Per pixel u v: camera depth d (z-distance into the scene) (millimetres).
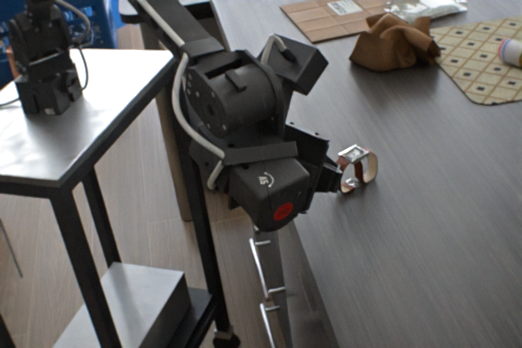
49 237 2492
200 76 729
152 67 1459
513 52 1211
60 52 1312
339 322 798
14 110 1379
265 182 743
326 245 909
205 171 803
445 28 1391
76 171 1208
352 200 978
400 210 948
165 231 2446
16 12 3386
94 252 2396
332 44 1389
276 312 2075
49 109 1336
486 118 1109
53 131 1289
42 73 1302
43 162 1204
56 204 1187
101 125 1285
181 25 785
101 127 1279
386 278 847
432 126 1107
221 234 2399
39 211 2629
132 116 1366
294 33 1452
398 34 1268
